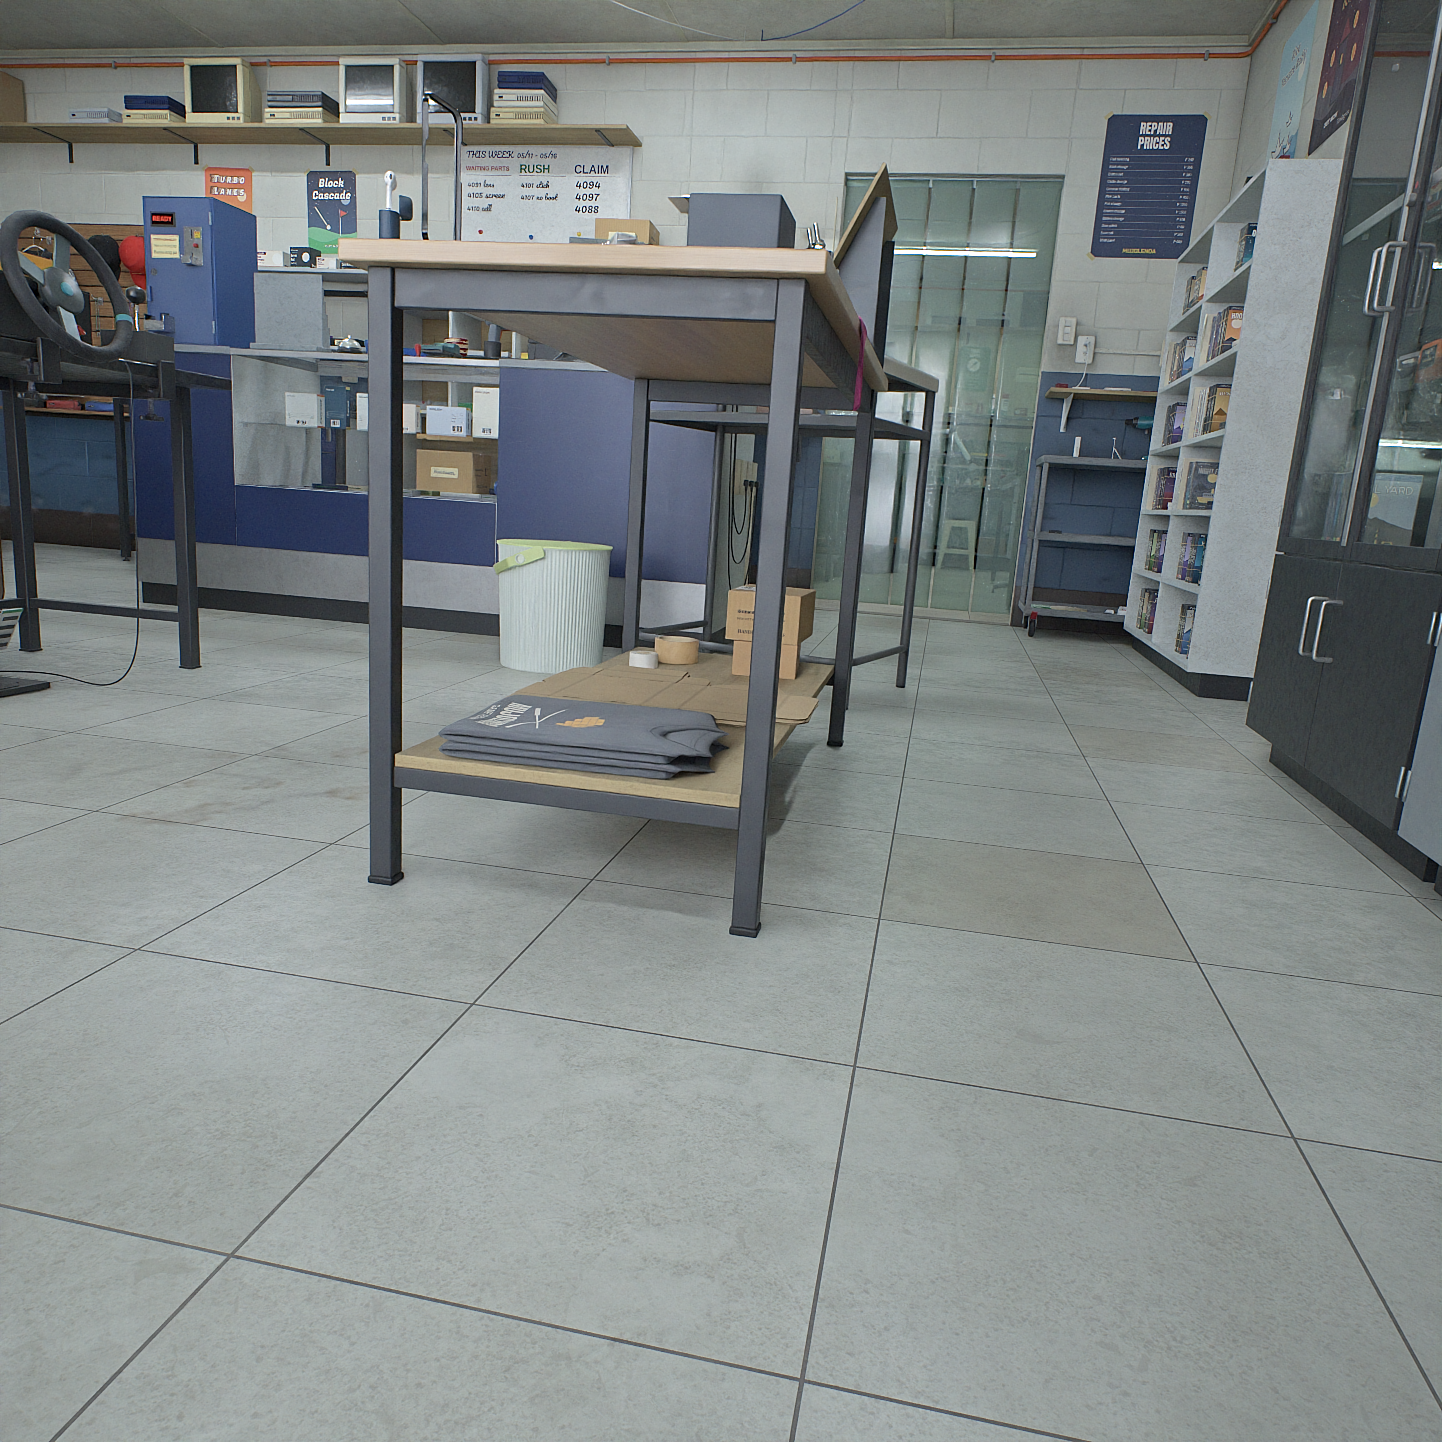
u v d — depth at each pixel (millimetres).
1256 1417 675
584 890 1478
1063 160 4897
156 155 5759
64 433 6197
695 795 1342
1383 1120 1030
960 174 5010
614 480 3612
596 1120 944
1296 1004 1270
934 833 1845
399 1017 1099
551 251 1217
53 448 6230
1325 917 1566
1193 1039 1167
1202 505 3867
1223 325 3637
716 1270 771
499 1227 800
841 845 1747
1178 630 3860
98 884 1387
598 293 1245
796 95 5068
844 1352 704
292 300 3791
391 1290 732
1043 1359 710
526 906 1409
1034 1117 995
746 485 3714
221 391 3836
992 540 10079
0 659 2809
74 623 3478
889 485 9833
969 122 4944
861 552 2804
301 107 5314
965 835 1846
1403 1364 726
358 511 3820
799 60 5018
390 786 1419
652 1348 697
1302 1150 970
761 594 1269
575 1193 845
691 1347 700
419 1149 886
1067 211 4934
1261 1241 842
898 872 1636
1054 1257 808
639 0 4701
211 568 3984
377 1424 628
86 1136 874
